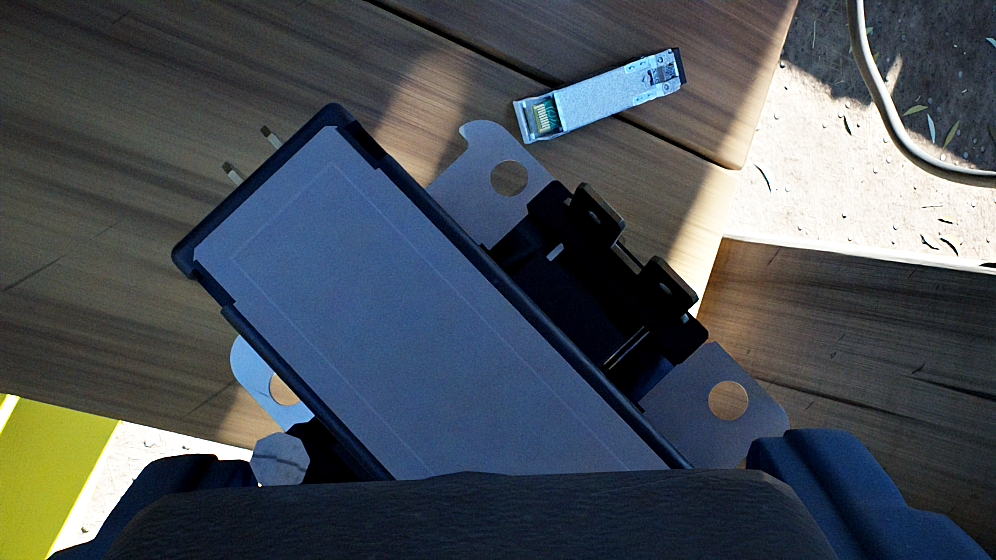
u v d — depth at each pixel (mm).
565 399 95
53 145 304
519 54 368
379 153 102
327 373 97
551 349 96
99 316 315
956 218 1841
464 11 357
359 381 96
